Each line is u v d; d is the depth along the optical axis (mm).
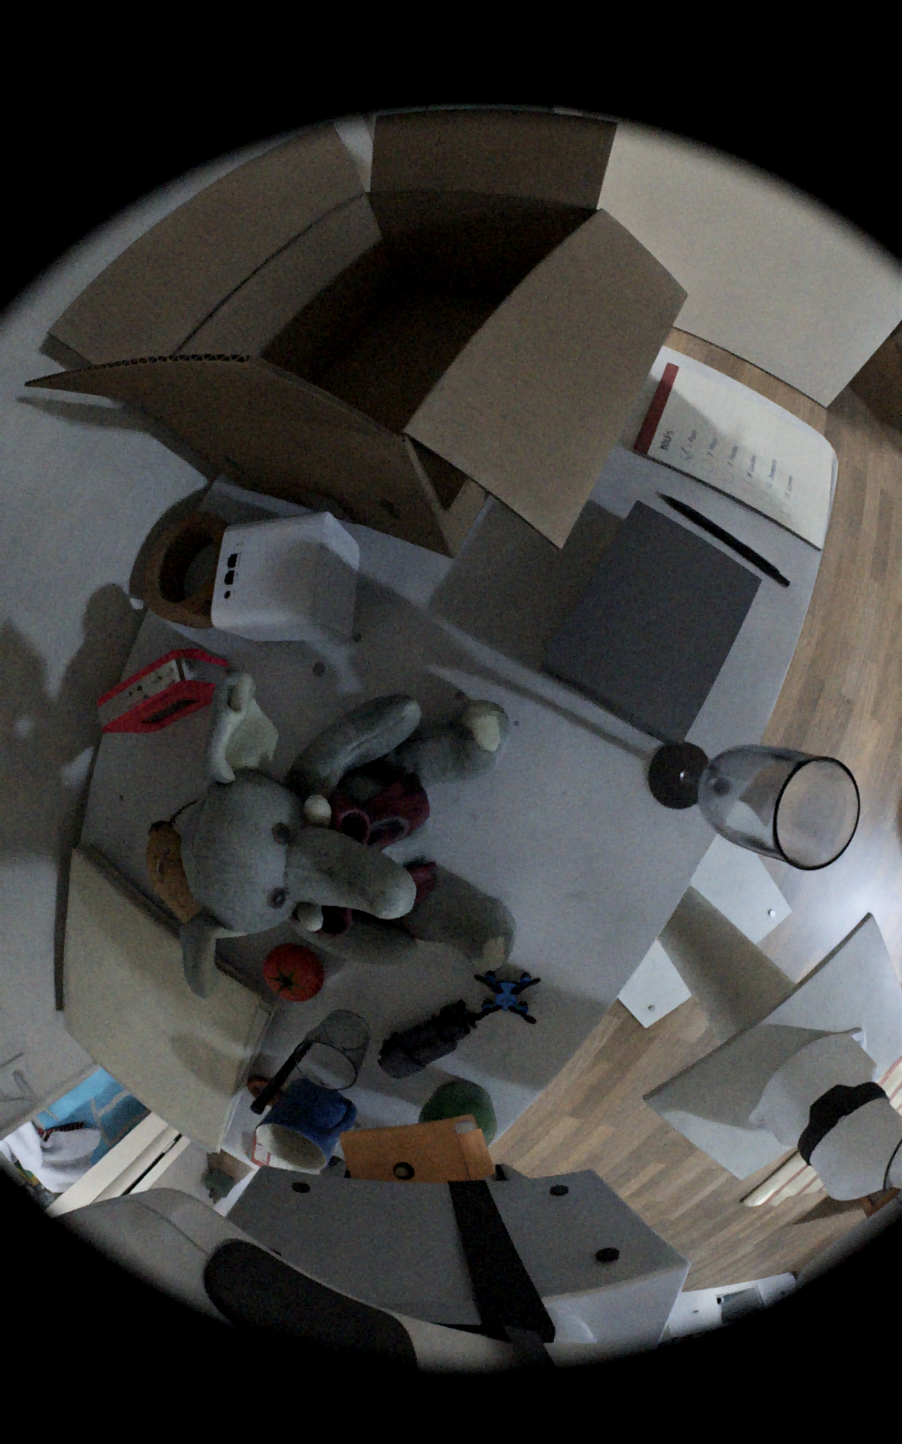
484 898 384
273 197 158
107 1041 422
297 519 328
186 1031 404
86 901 415
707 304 884
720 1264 1057
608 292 234
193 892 237
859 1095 273
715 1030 600
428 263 342
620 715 389
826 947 1064
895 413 985
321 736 347
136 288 147
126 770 443
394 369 407
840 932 1059
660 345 274
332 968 422
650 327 263
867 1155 188
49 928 434
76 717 411
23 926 377
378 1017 419
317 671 419
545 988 404
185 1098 410
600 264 220
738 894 1081
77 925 418
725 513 383
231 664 428
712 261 686
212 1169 1286
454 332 400
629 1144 1120
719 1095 410
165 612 382
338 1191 96
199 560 431
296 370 374
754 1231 1048
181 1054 407
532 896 404
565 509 278
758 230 467
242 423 247
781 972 595
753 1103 405
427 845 365
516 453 247
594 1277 50
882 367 973
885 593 1033
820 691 1066
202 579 431
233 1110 427
